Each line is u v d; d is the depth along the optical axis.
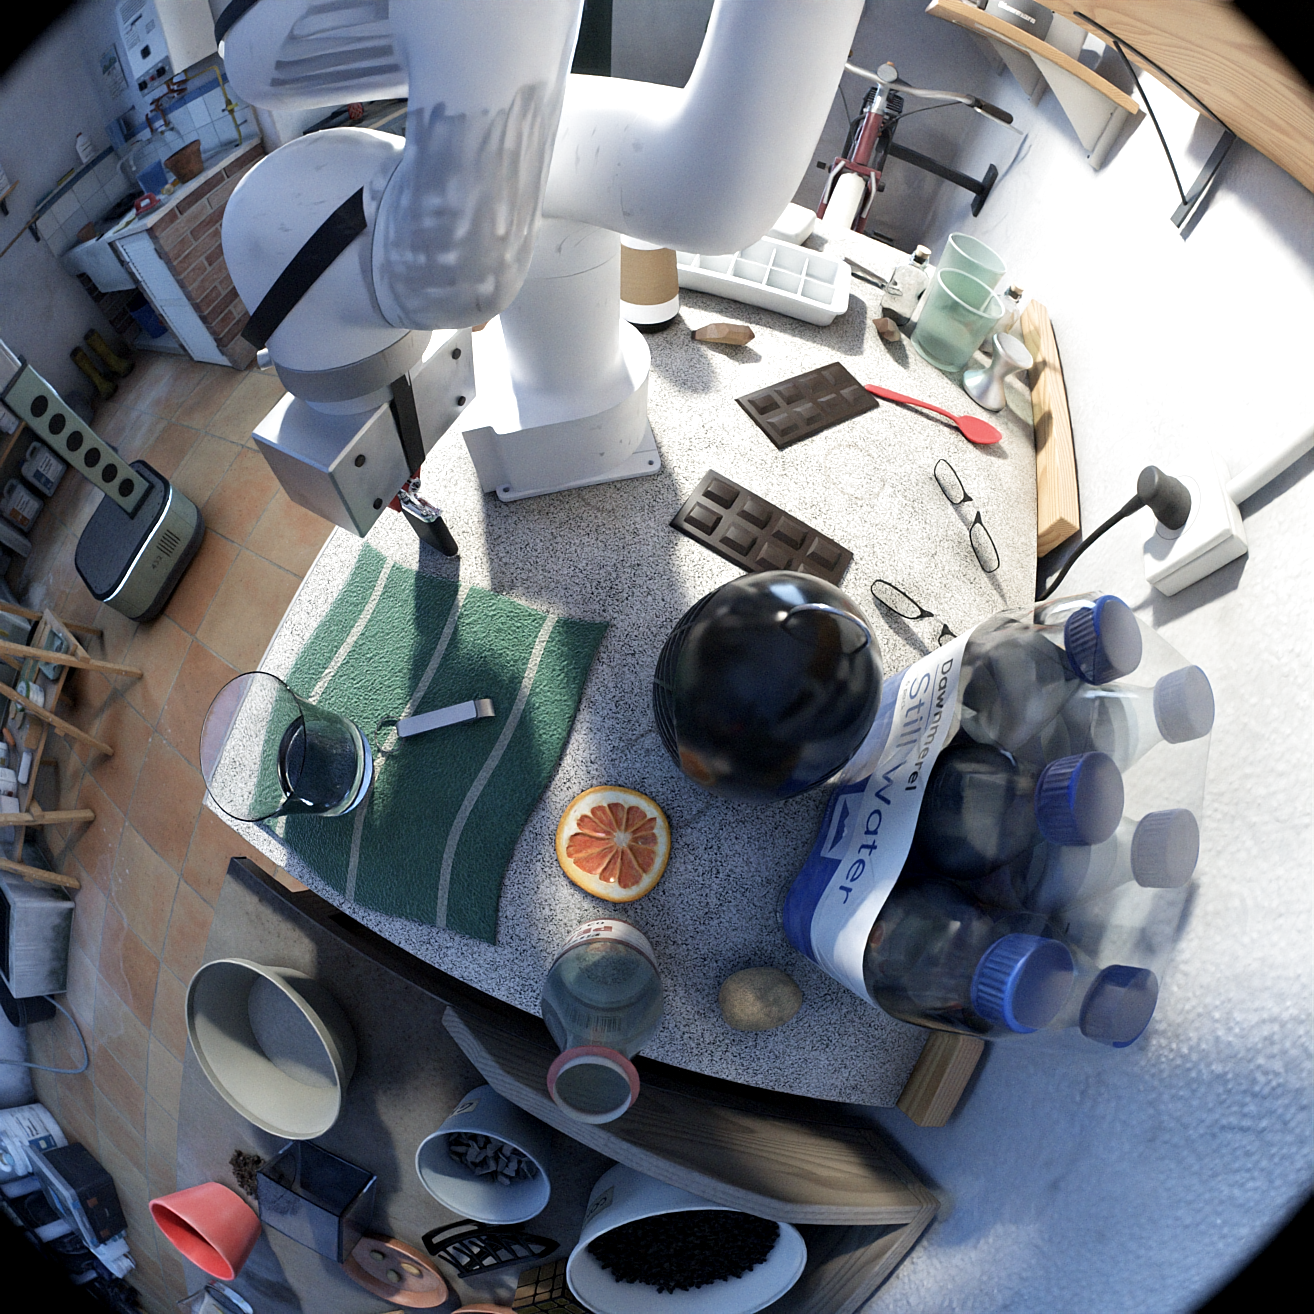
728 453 0.418
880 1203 0.177
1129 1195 0.072
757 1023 0.250
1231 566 0.198
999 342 0.402
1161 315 0.278
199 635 1.250
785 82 0.108
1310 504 0.125
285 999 0.296
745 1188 0.191
